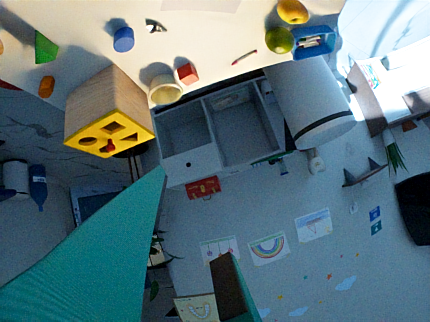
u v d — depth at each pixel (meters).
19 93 0.754
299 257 1.421
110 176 2.831
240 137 1.653
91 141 0.479
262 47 0.475
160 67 0.458
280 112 1.617
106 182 3.060
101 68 0.386
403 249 1.173
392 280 1.154
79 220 4.455
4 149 1.119
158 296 4.348
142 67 0.437
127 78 0.437
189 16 0.330
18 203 1.382
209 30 0.383
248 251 1.516
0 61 0.248
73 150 1.703
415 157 1.265
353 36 1.051
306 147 0.953
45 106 0.969
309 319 1.259
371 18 0.914
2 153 1.155
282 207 1.520
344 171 1.448
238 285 0.066
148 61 0.425
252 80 1.404
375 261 1.215
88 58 0.337
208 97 1.470
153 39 0.365
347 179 1.426
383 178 1.336
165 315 3.033
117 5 0.241
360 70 1.195
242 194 1.601
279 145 1.293
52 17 0.214
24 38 0.228
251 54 0.483
